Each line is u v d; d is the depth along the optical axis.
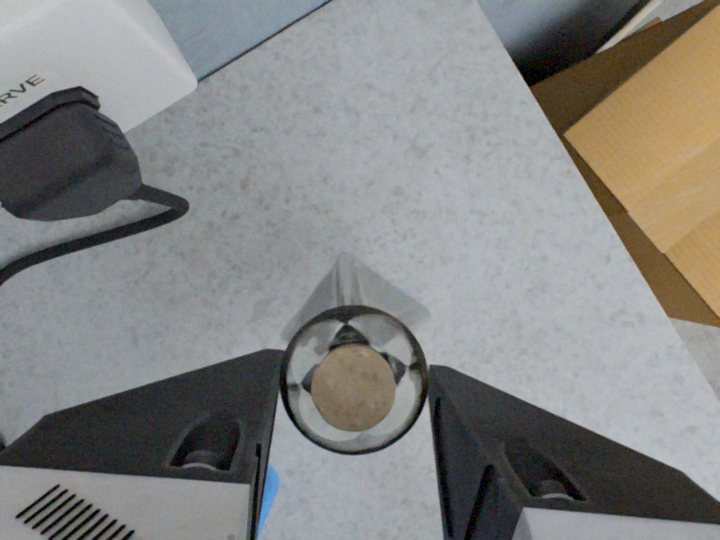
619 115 0.582
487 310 0.328
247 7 0.292
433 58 0.328
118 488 0.070
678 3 1.210
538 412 0.116
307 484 0.331
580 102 0.741
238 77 0.331
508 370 0.327
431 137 0.328
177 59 0.201
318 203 0.330
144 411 0.095
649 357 0.325
